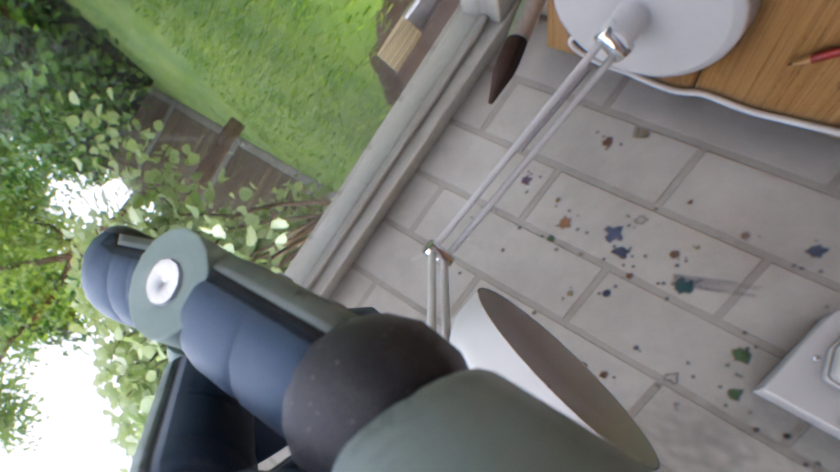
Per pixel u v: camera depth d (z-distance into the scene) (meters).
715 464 0.472
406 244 0.644
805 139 0.464
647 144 0.525
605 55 0.485
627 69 0.484
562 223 0.557
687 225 0.501
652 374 0.503
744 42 0.404
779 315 0.460
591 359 0.530
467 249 0.605
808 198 0.458
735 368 0.472
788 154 0.468
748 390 0.466
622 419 0.301
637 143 0.529
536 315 0.561
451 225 0.499
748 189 0.480
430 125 0.615
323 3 2.464
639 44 0.445
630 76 0.507
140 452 0.053
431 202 0.633
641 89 0.532
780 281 0.462
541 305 0.559
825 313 0.445
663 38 0.424
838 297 0.442
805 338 0.442
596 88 0.554
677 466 0.486
